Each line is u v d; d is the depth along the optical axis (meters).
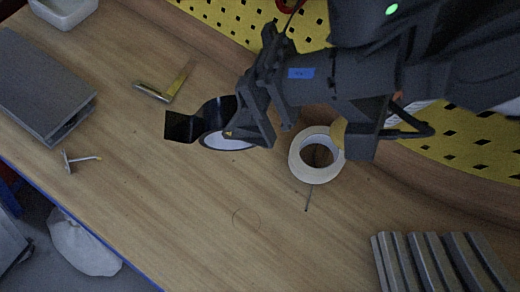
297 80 0.390
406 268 0.697
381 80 0.341
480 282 0.691
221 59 0.900
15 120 0.842
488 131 0.643
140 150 0.827
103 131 0.843
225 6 0.759
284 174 0.810
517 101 0.311
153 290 1.623
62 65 0.831
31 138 0.834
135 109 0.864
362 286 0.725
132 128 0.846
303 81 0.386
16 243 1.418
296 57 0.396
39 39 0.937
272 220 0.772
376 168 0.819
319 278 0.730
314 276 0.732
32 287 1.623
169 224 0.766
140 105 0.868
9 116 0.851
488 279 0.693
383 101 0.407
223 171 0.810
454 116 0.645
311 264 0.740
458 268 0.722
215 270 0.734
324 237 0.760
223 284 0.724
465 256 0.707
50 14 0.909
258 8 0.732
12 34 0.861
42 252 1.678
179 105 0.869
